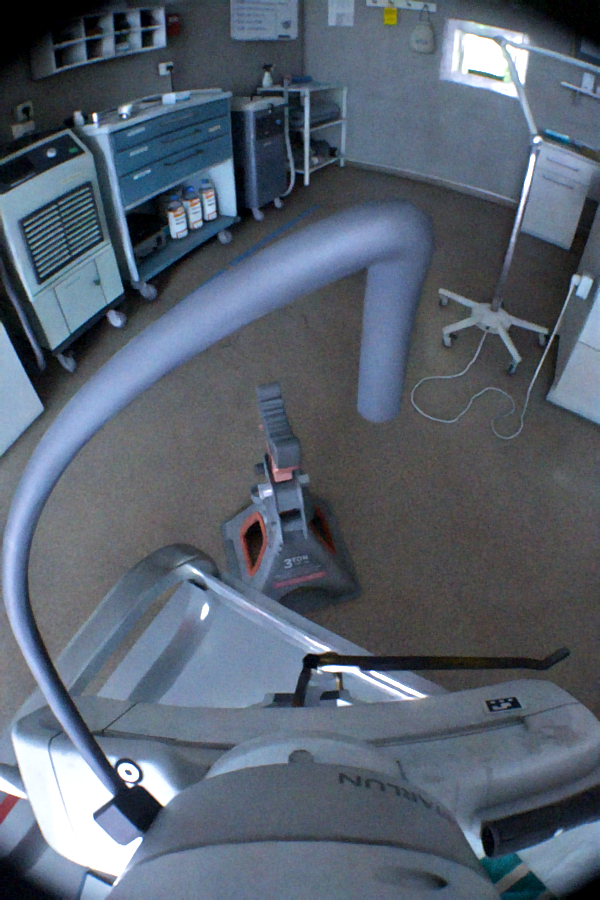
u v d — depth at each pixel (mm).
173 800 72
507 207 2886
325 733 106
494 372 1679
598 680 968
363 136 2977
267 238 2326
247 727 138
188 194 2185
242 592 403
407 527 1276
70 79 1261
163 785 90
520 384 1644
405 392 1596
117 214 1522
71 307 1501
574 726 103
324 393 1586
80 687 269
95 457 1412
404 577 1185
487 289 2061
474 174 2822
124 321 1792
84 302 1551
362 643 1077
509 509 1310
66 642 1039
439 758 104
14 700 915
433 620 1110
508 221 2696
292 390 1593
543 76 1899
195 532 1259
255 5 1778
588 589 1138
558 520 1283
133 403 1557
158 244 1927
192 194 2175
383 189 2904
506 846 71
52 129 1141
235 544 1188
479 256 2287
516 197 2793
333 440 1461
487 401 1581
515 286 2106
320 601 1140
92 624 287
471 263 2223
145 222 1805
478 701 144
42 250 1248
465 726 125
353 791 65
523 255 2358
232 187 2044
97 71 1350
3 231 1082
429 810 65
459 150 2722
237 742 125
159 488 1345
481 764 96
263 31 2019
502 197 2849
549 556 1210
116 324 1819
